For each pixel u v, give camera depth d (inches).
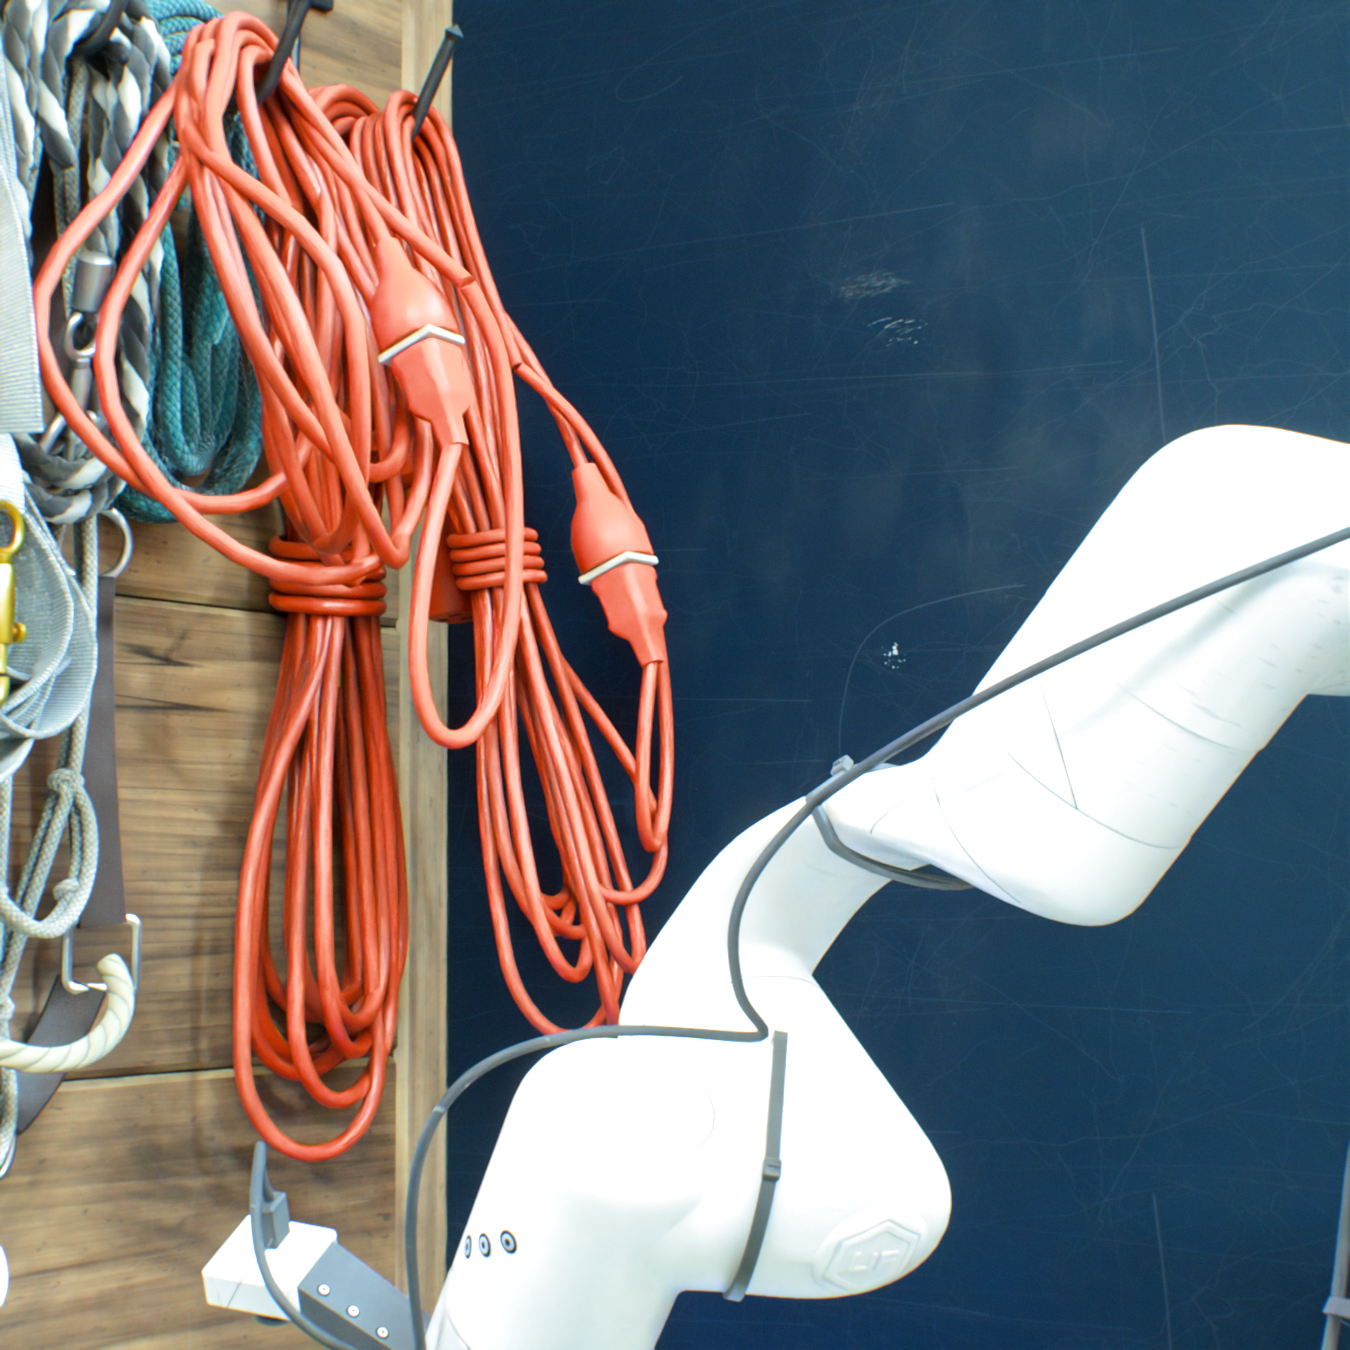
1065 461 60.79
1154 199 60.11
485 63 69.11
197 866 61.14
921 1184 39.35
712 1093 39.19
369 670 63.23
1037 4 61.75
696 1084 39.14
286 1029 63.32
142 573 60.13
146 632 60.11
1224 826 58.52
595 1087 38.44
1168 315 59.80
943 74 62.80
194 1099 60.83
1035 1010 60.39
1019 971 60.63
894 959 62.14
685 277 65.87
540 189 68.07
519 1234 38.44
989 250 61.99
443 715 68.46
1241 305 59.00
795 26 64.78
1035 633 37.44
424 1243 67.08
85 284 52.97
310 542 56.64
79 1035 56.59
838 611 63.34
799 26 64.73
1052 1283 59.83
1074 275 60.94
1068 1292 59.64
